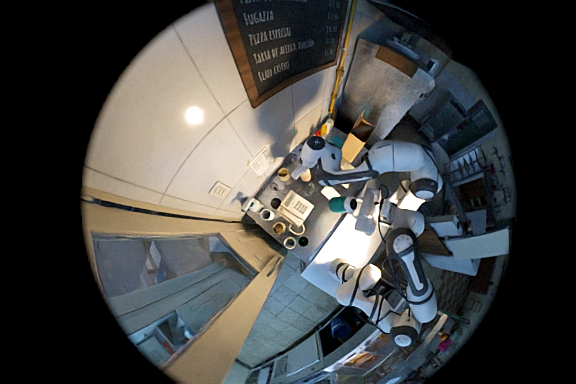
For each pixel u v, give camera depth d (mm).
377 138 951
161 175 219
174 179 271
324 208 895
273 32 146
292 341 1347
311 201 906
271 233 866
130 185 132
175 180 276
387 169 344
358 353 606
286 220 883
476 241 395
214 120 278
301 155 538
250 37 130
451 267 950
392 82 443
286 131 661
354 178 408
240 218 900
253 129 448
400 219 355
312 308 1502
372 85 562
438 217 875
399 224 359
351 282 482
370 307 365
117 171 83
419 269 227
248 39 133
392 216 374
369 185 931
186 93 150
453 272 1392
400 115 605
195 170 333
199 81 153
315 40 239
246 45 147
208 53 109
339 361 584
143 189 177
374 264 1616
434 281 1429
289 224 877
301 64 325
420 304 202
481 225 654
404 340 162
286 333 1392
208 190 447
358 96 721
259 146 562
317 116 819
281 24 128
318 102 677
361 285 446
